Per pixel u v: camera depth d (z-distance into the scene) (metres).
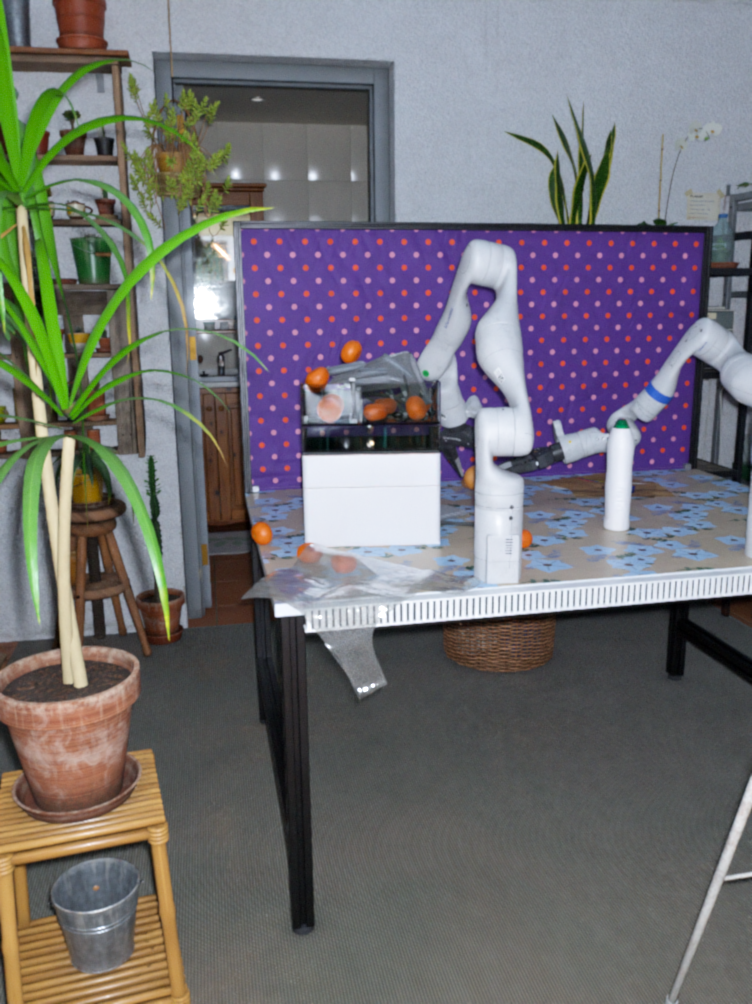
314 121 4.750
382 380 1.867
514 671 2.941
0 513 3.157
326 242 2.370
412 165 3.173
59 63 2.766
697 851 1.964
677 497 2.345
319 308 2.406
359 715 2.645
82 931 1.368
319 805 2.168
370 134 3.237
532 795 2.202
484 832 2.049
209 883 1.875
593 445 2.242
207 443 4.650
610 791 2.214
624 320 2.597
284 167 4.837
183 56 2.993
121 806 1.345
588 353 2.597
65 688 1.331
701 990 1.561
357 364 1.865
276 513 2.213
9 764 2.374
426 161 3.179
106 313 1.126
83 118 2.922
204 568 3.553
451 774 2.306
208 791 2.236
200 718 2.635
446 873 1.902
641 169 3.347
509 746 2.448
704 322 2.054
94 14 2.731
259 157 4.799
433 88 3.128
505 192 3.262
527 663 2.984
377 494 1.870
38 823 1.303
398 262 2.422
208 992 1.572
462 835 2.038
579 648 3.139
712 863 1.920
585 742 2.465
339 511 1.875
